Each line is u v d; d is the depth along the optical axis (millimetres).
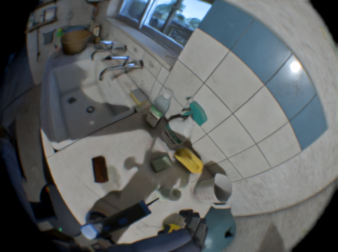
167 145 473
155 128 533
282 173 260
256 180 358
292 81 174
